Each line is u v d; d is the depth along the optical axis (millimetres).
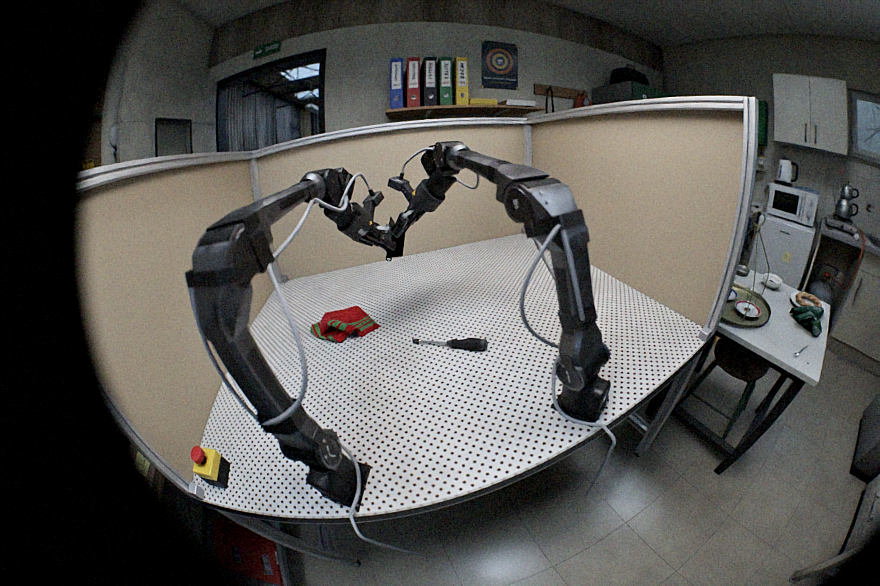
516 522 595
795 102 1161
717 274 572
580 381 363
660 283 754
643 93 1798
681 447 830
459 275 985
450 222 1235
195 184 311
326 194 384
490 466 321
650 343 595
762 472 526
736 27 1393
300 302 731
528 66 1811
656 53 2380
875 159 710
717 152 515
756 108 385
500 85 1765
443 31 1429
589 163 950
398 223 603
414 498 243
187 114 444
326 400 389
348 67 1218
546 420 414
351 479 224
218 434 160
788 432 642
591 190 972
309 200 334
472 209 1273
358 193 979
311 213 886
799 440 559
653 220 743
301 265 907
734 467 624
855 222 991
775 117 1374
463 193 1226
